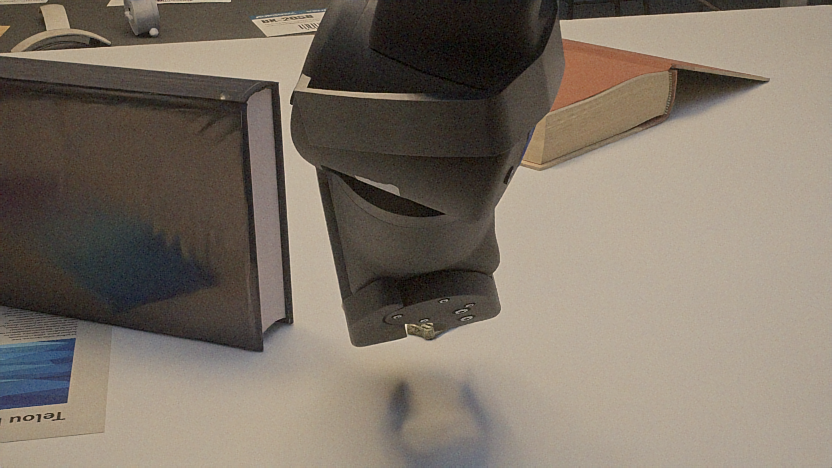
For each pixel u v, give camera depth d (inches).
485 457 24.46
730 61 48.81
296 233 34.58
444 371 27.53
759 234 33.81
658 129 41.75
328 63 16.79
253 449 24.90
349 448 24.86
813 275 31.46
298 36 53.69
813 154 39.28
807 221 34.53
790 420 25.42
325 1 65.52
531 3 15.84
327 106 16.70
